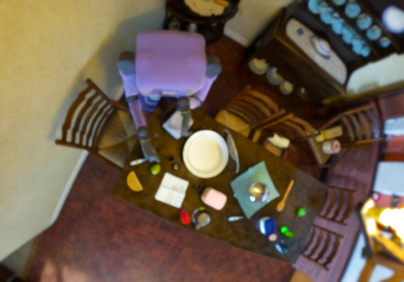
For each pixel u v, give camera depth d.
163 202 1.307
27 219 1.120
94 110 1.238
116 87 1.779
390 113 1.621
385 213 0.387
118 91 1.898
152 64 0.984
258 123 1.722
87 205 1.832
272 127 1.747
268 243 1.468
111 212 1.888
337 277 1.559
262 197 1.324
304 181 1.609
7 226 0.875
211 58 1.094
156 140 1.338
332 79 1.670
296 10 1.577
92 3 0.763
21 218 1.027
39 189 1.164
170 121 1.301
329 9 1.366
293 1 1.510
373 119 1.642
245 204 1.450
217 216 1.388
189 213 1.341
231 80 2.367
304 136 1.628
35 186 1.090
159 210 1.294
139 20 1.377
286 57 1.737
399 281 0.349
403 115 1.493
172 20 1.908
